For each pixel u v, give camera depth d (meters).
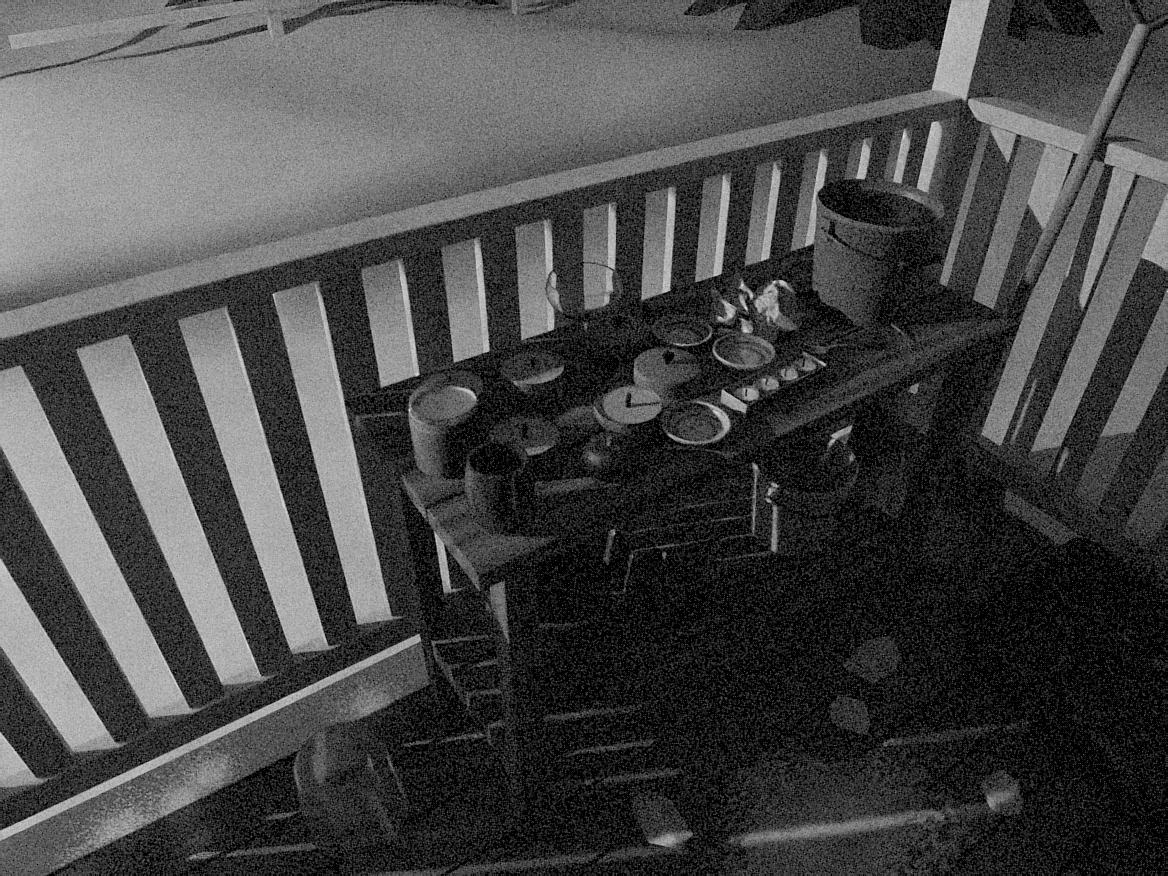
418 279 1.253
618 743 1.591
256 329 1.147
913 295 1.385
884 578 1.795
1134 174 1.529
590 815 1.476
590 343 1.311
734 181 1.518
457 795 1.515
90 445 1.095
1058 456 1.874
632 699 1.412
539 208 1.278
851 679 1.707
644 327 1.322
